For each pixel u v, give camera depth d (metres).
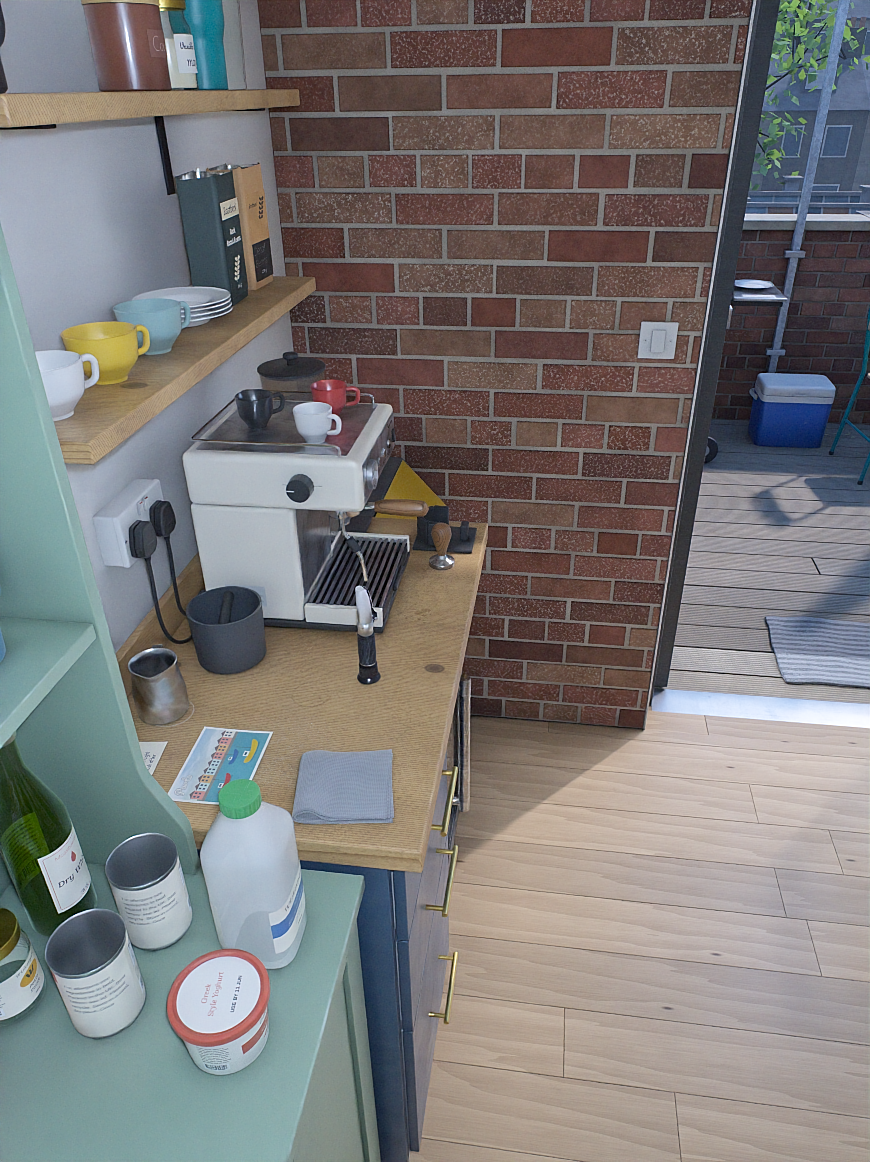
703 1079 1.673
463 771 1.603
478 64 1.732
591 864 2.137
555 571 2.333
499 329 2.013
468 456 2.190
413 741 1.200
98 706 0.906
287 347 2.057
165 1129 0.784
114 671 0.886
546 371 2.044
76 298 1.152
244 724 1.236
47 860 0.902
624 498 2.195
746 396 4.860
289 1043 0.853
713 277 1.879
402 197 1.885
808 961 1.894
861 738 2.534
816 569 3.418
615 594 2.344
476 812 2.294
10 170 0.999
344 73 1.778
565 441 2.132
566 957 1.910
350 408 1.463
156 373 1.029
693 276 1.886
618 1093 1.652
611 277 1.911
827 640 2.970
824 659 2.871
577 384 2.051
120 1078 0.825
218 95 1.077
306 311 2.050
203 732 1.219
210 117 1.540
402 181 1.868
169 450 1.459
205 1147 0.770
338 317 2.047
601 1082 1.671
